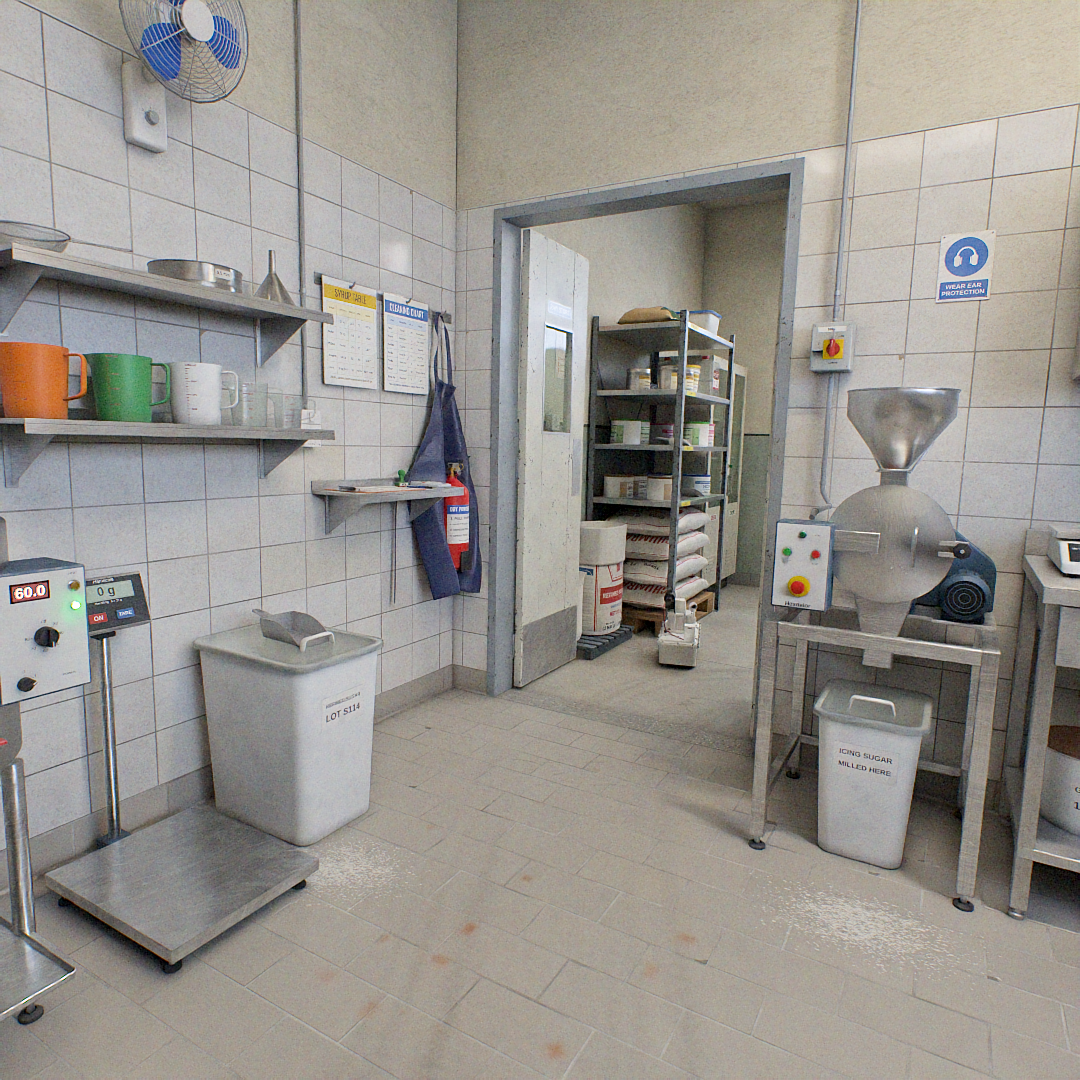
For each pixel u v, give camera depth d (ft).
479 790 8.148
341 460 9.061
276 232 7.930
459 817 7.552
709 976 5.367
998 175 7.288
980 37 7.253
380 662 10.026
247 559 7.977
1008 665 7.684
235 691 7.075
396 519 10.053
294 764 6.782
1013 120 7.181
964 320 7.562
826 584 6.878
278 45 7.754
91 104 6.192
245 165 7.527
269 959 5.433
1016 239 7.268
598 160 9.418
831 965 5.511
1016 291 7.314
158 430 6.079
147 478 6.911
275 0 7.673
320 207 8.424
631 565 15.296
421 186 9.910
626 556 15.331
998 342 7.433
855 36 7.657
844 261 8.075
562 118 9.610
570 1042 4.745
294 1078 4.428
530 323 10.803
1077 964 5.587
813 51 8.022
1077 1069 4.630
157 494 7.011
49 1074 4.415
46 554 6.197
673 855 6.944
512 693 11.333
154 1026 4.792
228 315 7.508
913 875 6.711
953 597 6.721
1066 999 5.225
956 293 7.563
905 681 8.206
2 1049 4.585
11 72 5.670
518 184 10.043
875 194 7.858
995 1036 4.877
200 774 7.700
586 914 6.042
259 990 5.126
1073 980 5.416
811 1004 5.120
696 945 5.697
